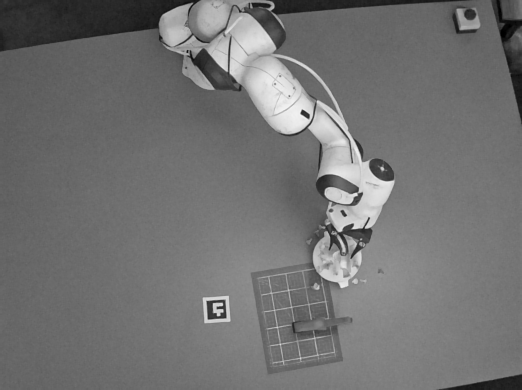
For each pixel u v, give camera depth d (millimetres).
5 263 1988
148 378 1924
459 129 2081
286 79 1446
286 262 1995
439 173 2052
